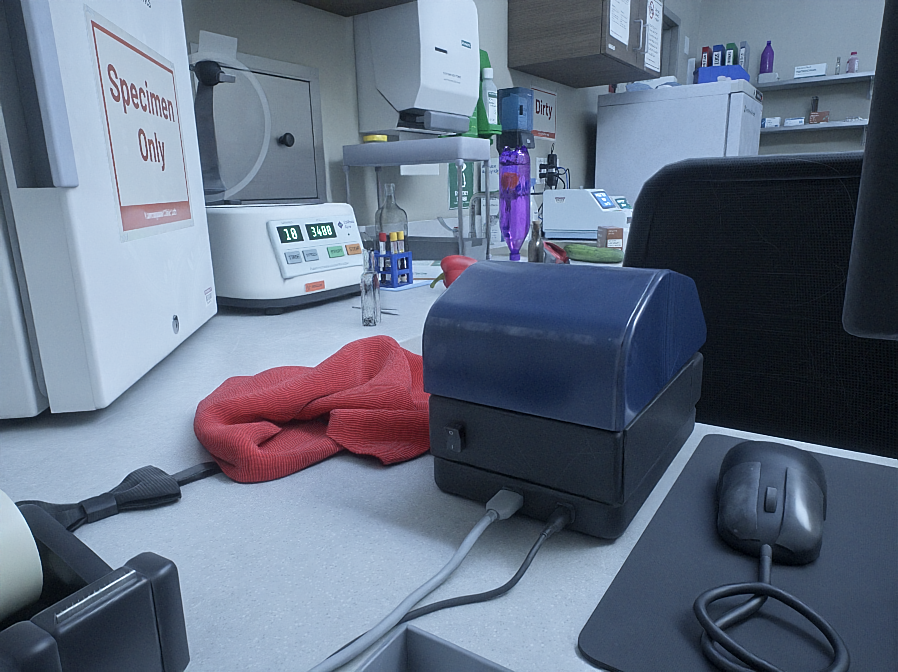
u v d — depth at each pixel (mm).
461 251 1494
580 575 326
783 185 578
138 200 659
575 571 329
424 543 358
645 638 276
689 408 470
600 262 1628
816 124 4262
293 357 767
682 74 4545
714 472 431
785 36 4482
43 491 434
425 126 1675
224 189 1279
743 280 593
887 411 545
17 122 509
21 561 264
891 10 96
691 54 4692
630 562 331
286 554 351
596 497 345
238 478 438
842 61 4327
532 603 305
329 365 556
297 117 1558
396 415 478
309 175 1612
